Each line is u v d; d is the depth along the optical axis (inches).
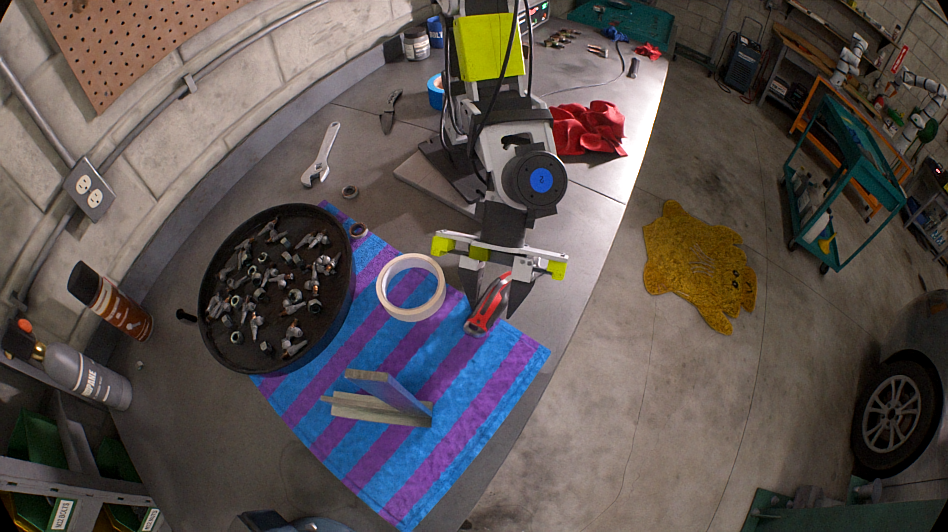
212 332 16.78
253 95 23.51
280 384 16.00
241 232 20.61
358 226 21.26
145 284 18.92
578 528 36.54
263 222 21.27
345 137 27.08
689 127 83.84
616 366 49.81
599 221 21.41
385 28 32.89
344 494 13.16
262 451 14.00
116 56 9.60
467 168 22.07
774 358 46.77
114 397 12.50
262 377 15.91
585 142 24.62
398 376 16.43
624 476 40.25
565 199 22.44
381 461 14.06
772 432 39.15
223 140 22.98
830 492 27.51
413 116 28.10
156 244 19.14
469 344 17.25
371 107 29.43
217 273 18.61
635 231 63.52
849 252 58.49
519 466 42.57
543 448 43.83
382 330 17.77
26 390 6.95
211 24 15.83
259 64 22.27
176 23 12.61
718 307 53.50
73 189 10.01
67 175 9.59
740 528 30.73
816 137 75.48
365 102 30.04
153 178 17.74
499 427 15.12
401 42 34.84
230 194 24.46
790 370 44.76
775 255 59.29
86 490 6.61
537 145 12.39
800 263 57.70
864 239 60.92
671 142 79.24
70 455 7.51
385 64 34.66
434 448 14.48
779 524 24.71
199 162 21.56
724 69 104.73
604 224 21.28
